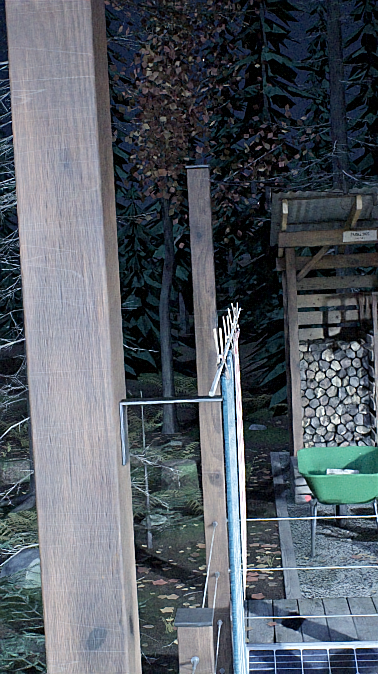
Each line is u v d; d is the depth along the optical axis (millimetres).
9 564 5144
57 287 867
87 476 878
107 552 883
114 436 875
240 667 1308
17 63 853
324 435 7852
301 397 7830
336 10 9597
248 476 7653
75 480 880
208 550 3490
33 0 848
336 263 8407
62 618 891
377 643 3332
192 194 3392
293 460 7043
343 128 9671
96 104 853
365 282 8484
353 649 3321
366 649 3316
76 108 852
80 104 852
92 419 874
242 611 1524
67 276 865
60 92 852
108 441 874
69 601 889
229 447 1217
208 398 898
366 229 7406
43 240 864
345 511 5979
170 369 10445
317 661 3290
